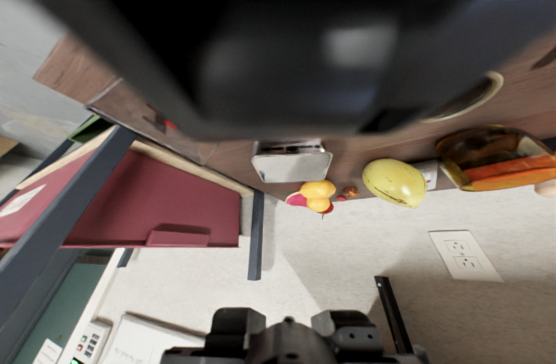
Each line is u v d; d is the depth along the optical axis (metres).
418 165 0.282
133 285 0.746
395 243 0.413
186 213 0.417
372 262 0.414
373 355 0.115
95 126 0.822
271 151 0.215
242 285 0.528
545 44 0.122
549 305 0.280
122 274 0.820
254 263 0.490
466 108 0.170
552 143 0.221
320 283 0.439
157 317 0.605
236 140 0.055
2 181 1.359
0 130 1.158
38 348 1.003
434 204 0.420
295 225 0.554
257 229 0.547
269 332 0.105
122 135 0.289
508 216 0.353
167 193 0.394
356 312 0.135
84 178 0.233
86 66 0.138
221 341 0.123
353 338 0.117
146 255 0.815
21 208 0.320
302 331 0.103
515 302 0.296
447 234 0.376
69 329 0.968
